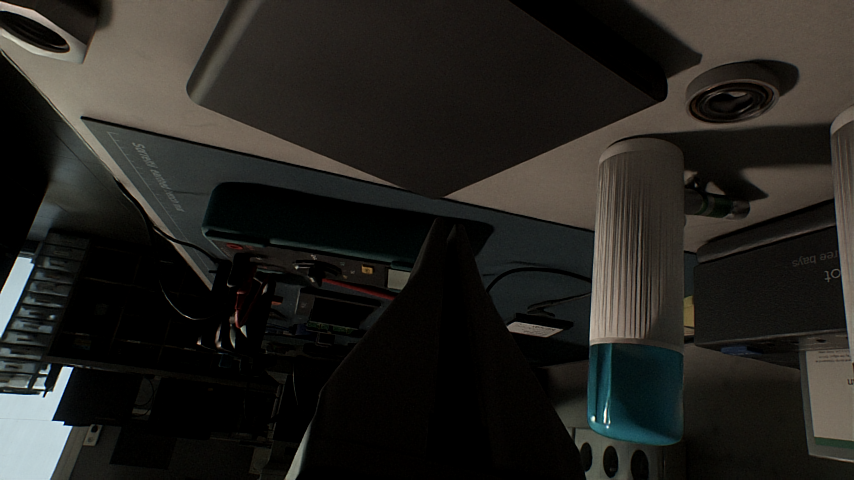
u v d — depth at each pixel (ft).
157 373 13.500
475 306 0.443
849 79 0.679
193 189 1.325
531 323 2.184
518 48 0.610
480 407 0.365
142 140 1.101
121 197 11.027
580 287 1.673
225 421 14.765
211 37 0.706
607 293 0.789
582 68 0.628
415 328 0.396
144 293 14.892
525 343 2.810
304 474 0.296
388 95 0.732
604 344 0.771
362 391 0.336
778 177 0.912
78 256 14.637
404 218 1.275
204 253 1.854
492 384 0.383
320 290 2.253
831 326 0.889
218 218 1.223
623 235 0.801
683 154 0.882
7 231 9.990
